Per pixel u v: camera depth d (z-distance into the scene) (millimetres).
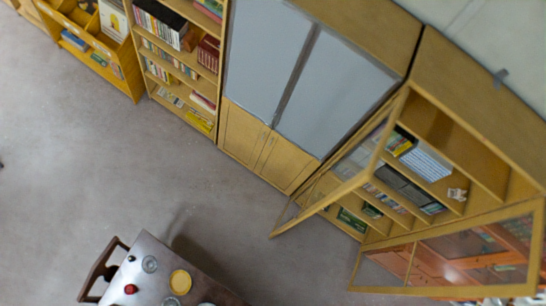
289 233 3034
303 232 3057
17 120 2919
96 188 2869
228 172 3121
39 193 2757
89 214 2788
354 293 2950
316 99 1703
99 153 2971
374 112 1579
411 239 2227
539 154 1271
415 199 2035
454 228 1797
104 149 2990
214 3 1721
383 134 1208
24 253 2573
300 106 1836
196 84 2488
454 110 1249
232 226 2972
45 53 3185
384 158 1801
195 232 2902
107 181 2906
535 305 2113
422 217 2072
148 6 2102
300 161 2383
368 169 1141
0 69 3043
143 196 2922
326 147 2023
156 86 3175
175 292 2030
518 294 1156
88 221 2768
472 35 1292
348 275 2995
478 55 1344
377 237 2800
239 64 1847
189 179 3040
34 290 2496
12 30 3202
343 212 3033
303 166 2420
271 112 2069
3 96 2964
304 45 1430
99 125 3052
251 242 2954
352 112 1616
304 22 1333
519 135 1280
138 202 2898
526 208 1304
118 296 1972
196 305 2039
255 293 2821
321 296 2898
